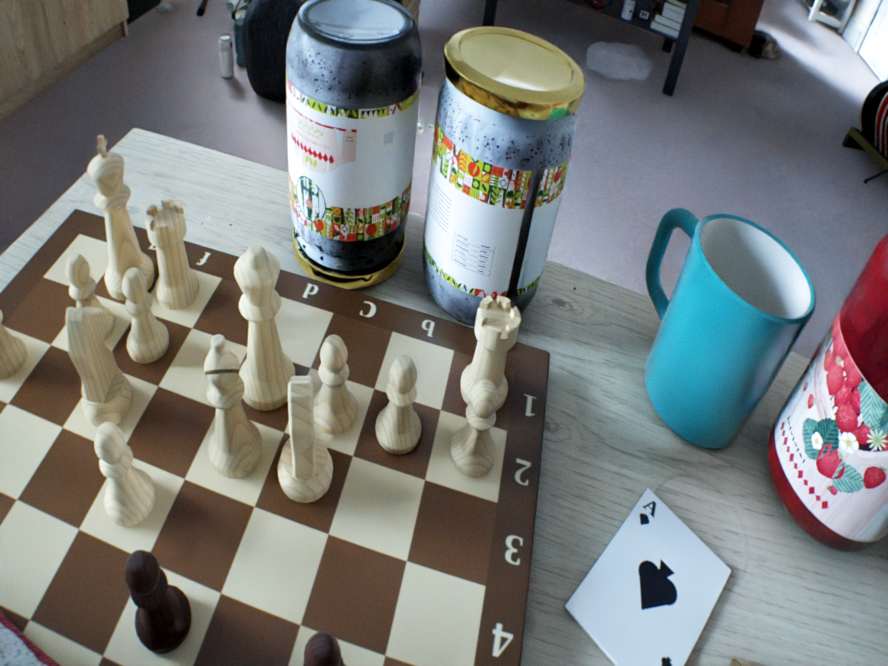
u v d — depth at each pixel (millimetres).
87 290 307
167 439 293
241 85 2122
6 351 294
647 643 276
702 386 334
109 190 309
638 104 2540
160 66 2152
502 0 3107
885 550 330
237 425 277
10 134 1763
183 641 235
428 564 276
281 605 253
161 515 268
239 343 340
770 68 3319
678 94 2711
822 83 3388
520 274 362
